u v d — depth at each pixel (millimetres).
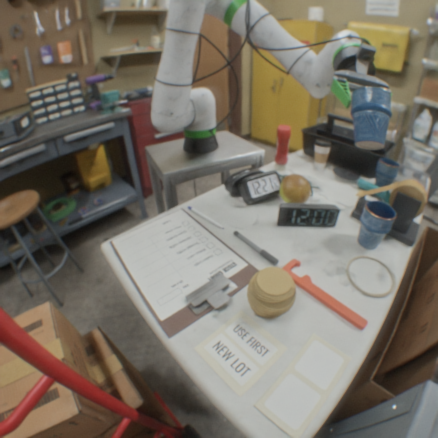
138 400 422
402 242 536
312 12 2028
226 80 2937
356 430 234
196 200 721
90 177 1820
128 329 1089
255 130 3259
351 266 486
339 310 386
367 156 799
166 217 646
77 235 1703
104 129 1340
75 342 463
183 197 2135
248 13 566
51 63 1377
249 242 546
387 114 353
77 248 1580
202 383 306
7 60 1128
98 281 1340
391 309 822
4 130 903
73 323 1084
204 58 3034
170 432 566
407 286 758
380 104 347
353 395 550
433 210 1900
